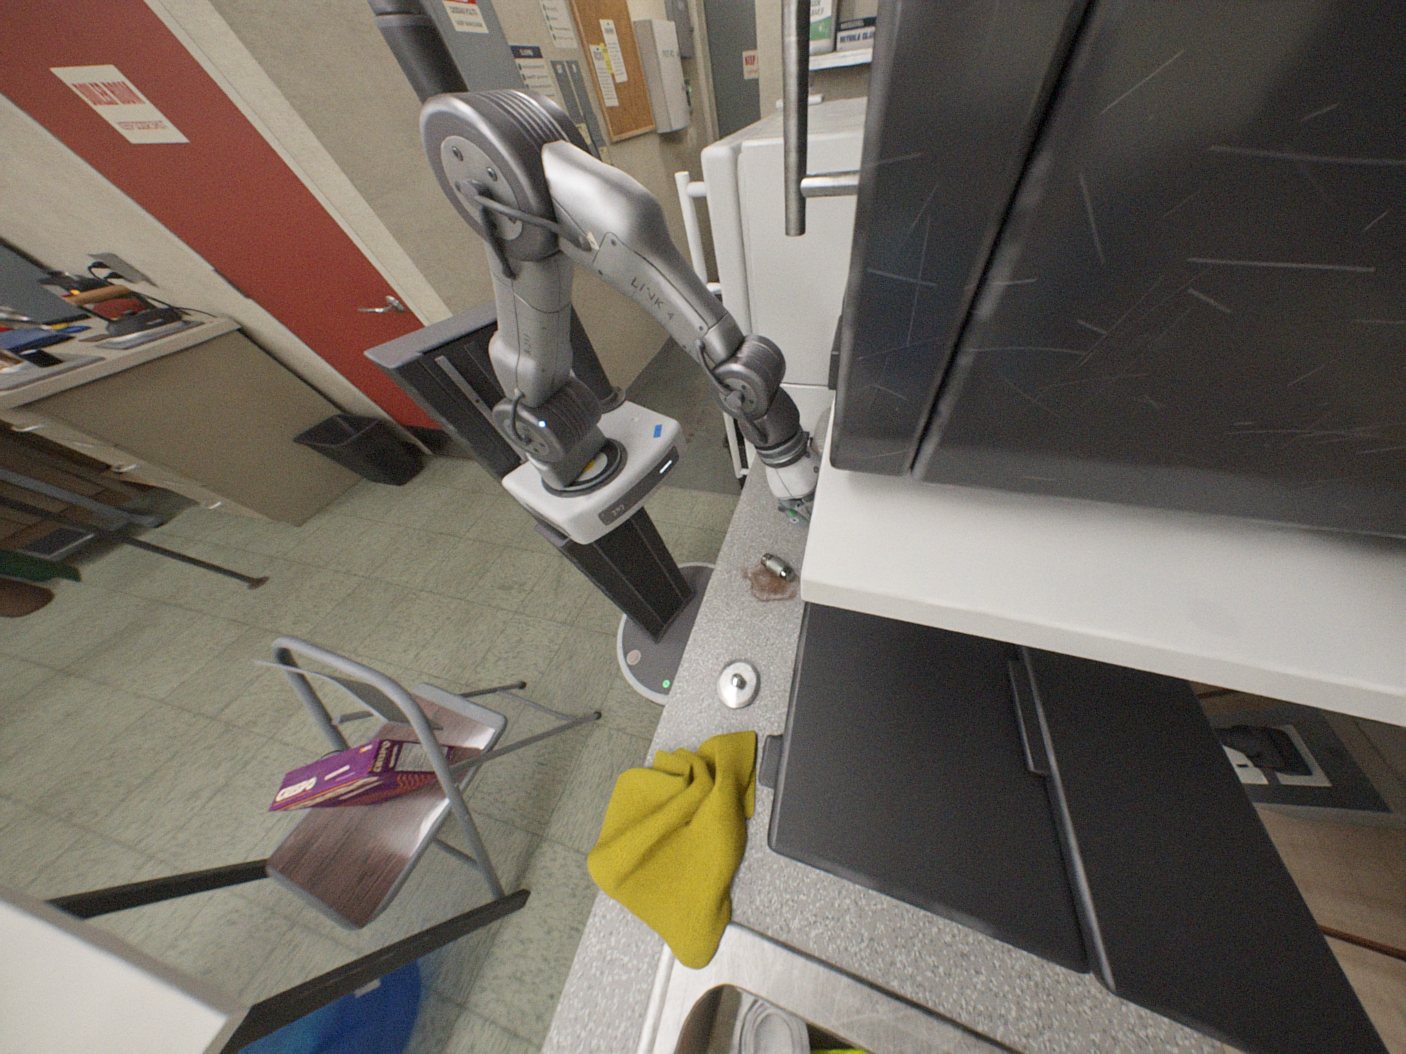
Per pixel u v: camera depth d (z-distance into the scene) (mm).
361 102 1144
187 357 1690
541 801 1180
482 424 541
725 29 2911
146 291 1796
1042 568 122
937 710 229
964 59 59
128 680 1574
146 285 1761
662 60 2337
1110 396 92
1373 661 99
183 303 1798
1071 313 80
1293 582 114
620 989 369
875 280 85
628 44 2187
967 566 125
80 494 2204
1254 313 74
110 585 1910
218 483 1806
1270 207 63
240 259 1495
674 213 2921
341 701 1437
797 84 153
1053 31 55
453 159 242
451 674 1466
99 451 1662
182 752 1376
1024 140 64
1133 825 182
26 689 1591
